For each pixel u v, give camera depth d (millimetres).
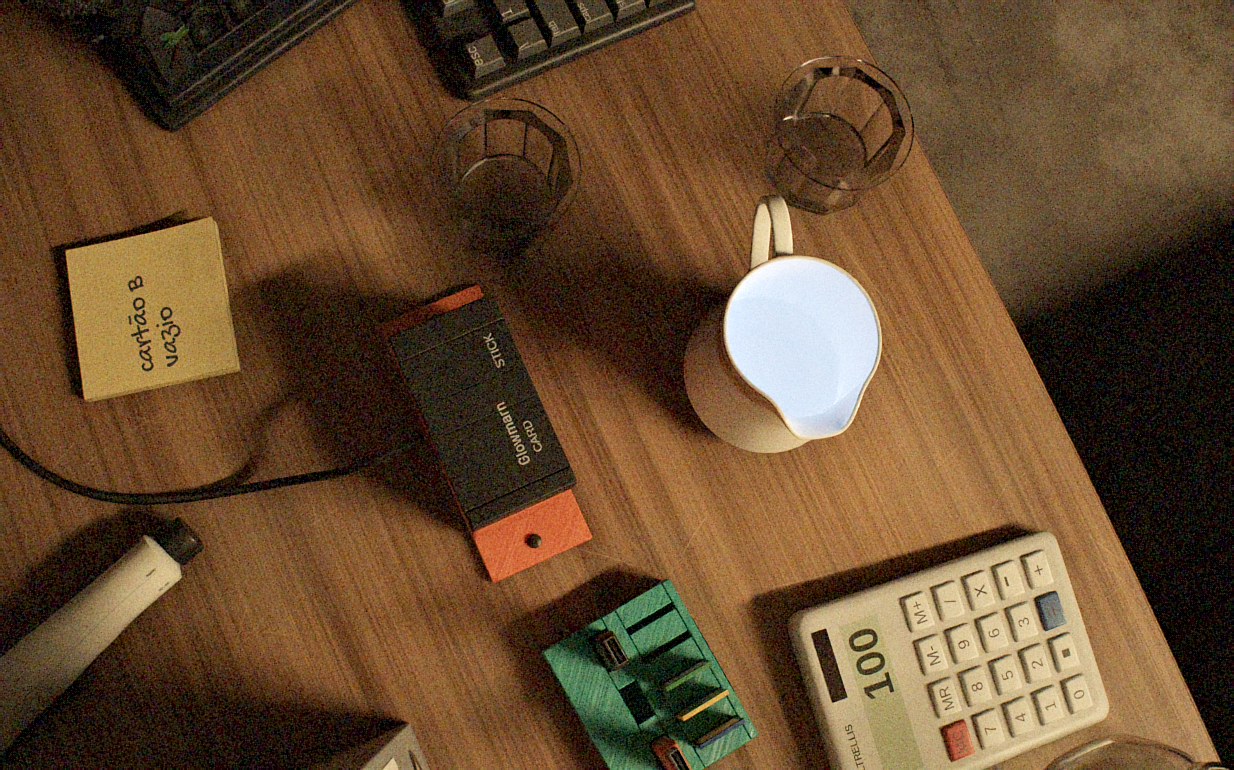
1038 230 1476
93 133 614
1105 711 601
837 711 579
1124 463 1429
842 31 674
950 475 629
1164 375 1458
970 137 1491
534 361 616
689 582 603
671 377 623
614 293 628
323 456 595
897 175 660
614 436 613
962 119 1495
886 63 1498
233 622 574
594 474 608
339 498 592
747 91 659
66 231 602
